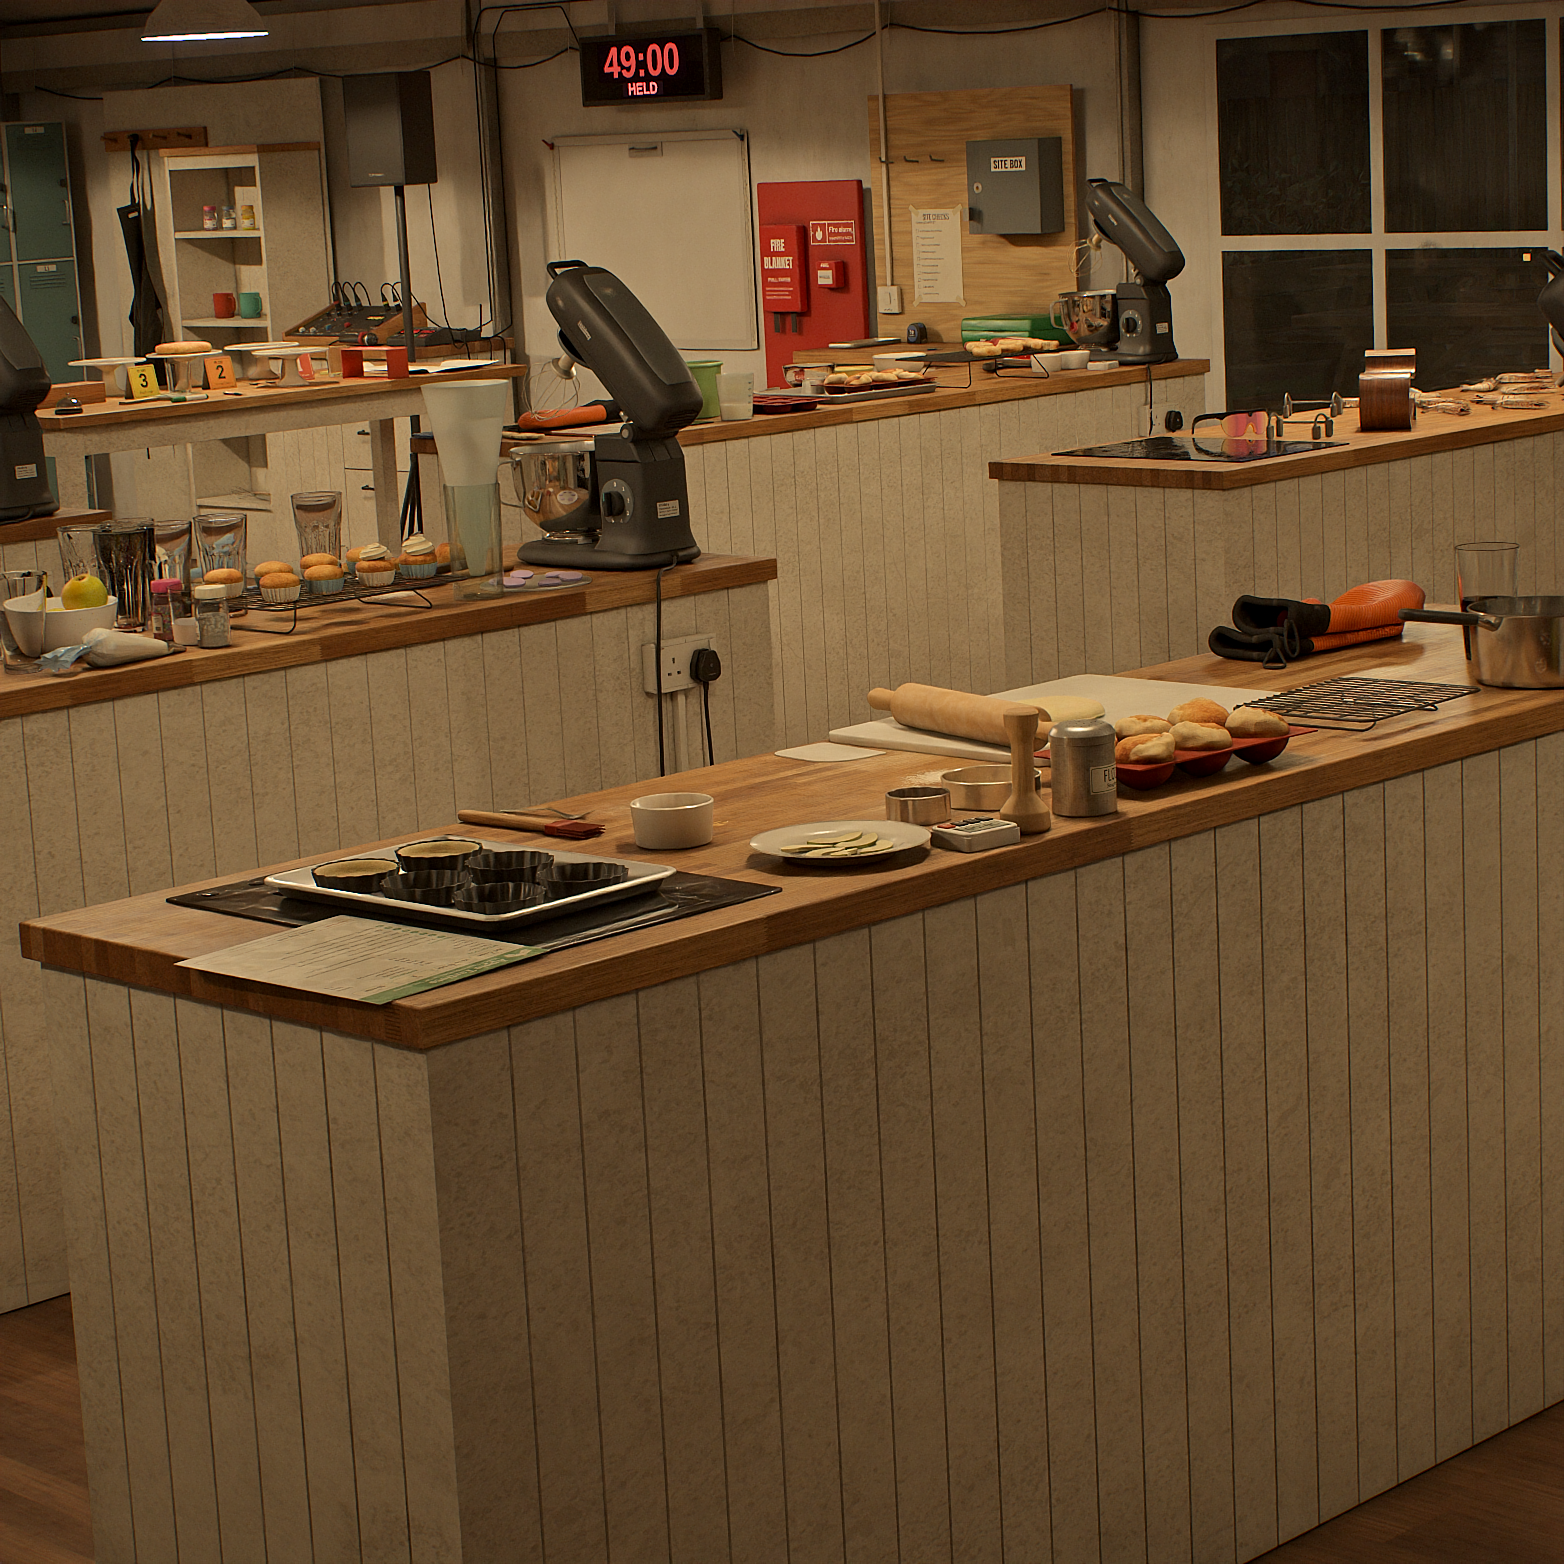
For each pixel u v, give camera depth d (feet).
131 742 17.629
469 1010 10.610
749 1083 11.535
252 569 37.898
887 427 31.059
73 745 17.391
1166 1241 13.166
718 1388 11.568
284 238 44.828
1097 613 25.035
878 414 30.907
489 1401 10.868
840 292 39.154
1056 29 36.948
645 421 20.131
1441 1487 14.365
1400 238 34.380
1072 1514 12.927
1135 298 33.657
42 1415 16.008
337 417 36.833
